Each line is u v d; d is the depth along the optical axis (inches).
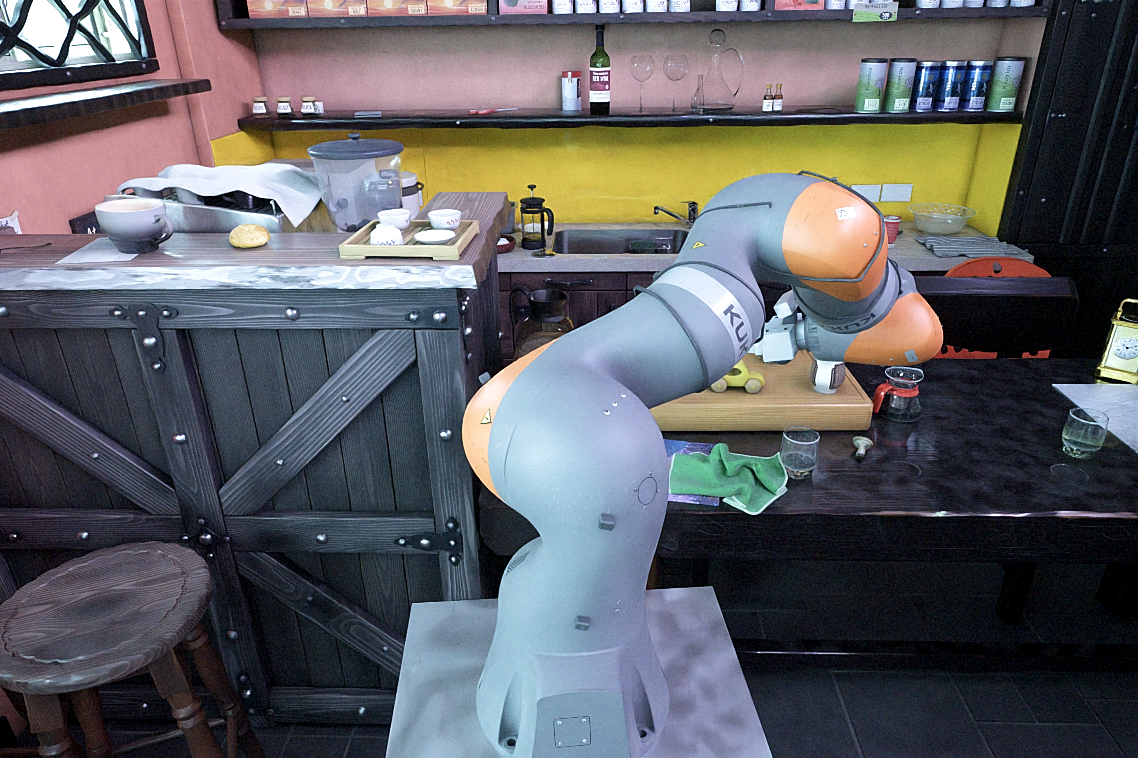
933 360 77.02
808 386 66.31
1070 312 79.30
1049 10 100.75
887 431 64.09
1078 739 70.42
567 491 28.23
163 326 55.13
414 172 124.90
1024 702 74.44
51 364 58.22
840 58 115.61
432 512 62.52
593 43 115.92
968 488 56.25
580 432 28.22
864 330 44.12
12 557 66.46
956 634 82.53
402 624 68.14
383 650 67.80
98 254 54.88
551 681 31.19
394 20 104.02
